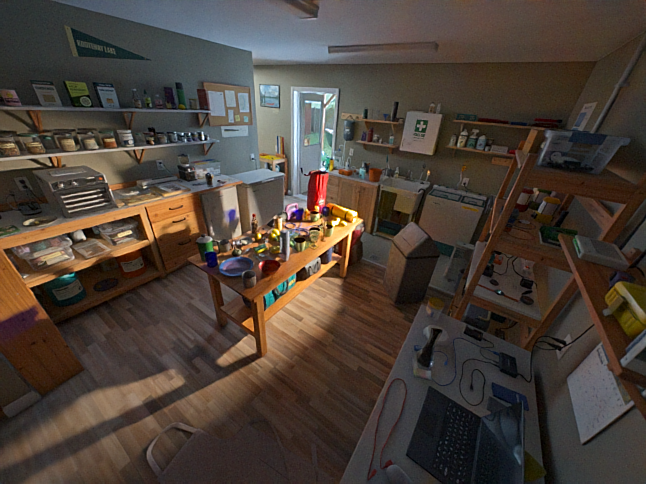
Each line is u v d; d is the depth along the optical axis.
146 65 2.498
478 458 0.892
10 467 1.345
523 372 1.242
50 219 1.952
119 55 2.309
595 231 1.267
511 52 2.414
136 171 2.720
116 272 2.651
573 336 1.110
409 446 0.926
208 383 1.806
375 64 3.577
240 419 1.619
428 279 2.568
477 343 1.380
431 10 1.555
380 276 3.090
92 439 1.475
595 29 1.658
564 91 2.656
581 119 2.226
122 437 1.494
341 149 4.398
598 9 1.365
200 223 2.920
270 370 1.925
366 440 0.944
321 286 2.845
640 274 0.811
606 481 0.698
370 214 3.881
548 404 1.100
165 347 2.036
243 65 3.351
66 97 2.121
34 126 2.028
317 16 1.659
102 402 1.651
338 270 3.141
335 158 4.299
